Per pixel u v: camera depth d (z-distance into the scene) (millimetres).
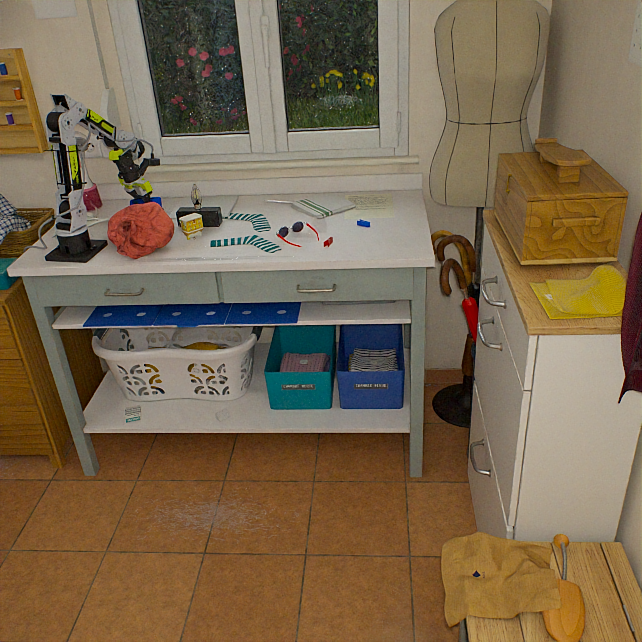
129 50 2267
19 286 2242
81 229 2057
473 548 1514
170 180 2511
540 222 1439
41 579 2104
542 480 1484
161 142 2421
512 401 1481
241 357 2386
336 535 2188
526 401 1380
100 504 2374
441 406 2711
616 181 1456
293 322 2090
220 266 1985
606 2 1619
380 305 2165
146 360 2378
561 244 1463
